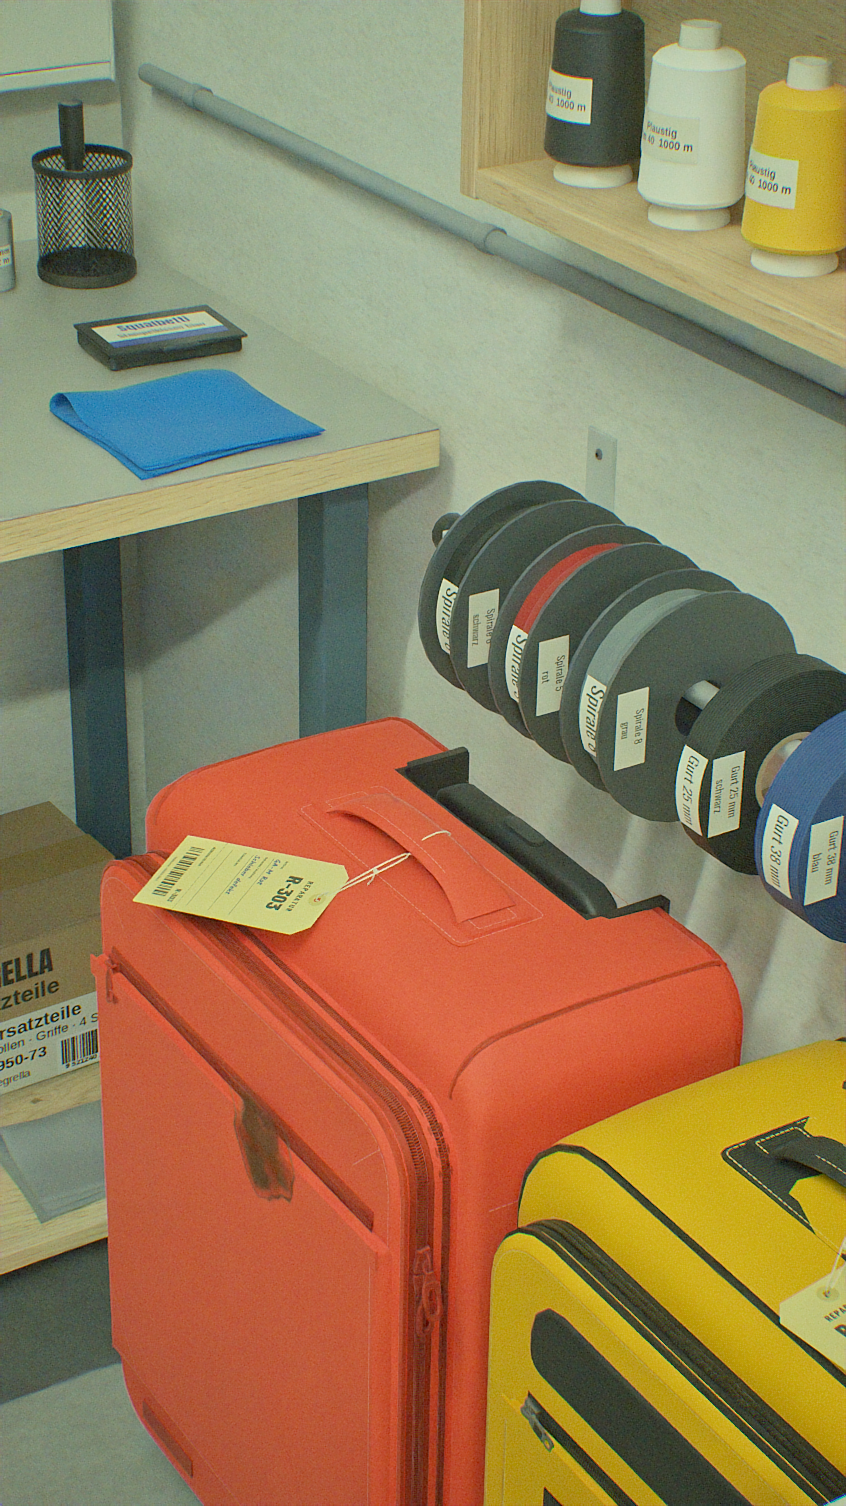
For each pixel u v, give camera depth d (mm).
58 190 2354
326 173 2078
